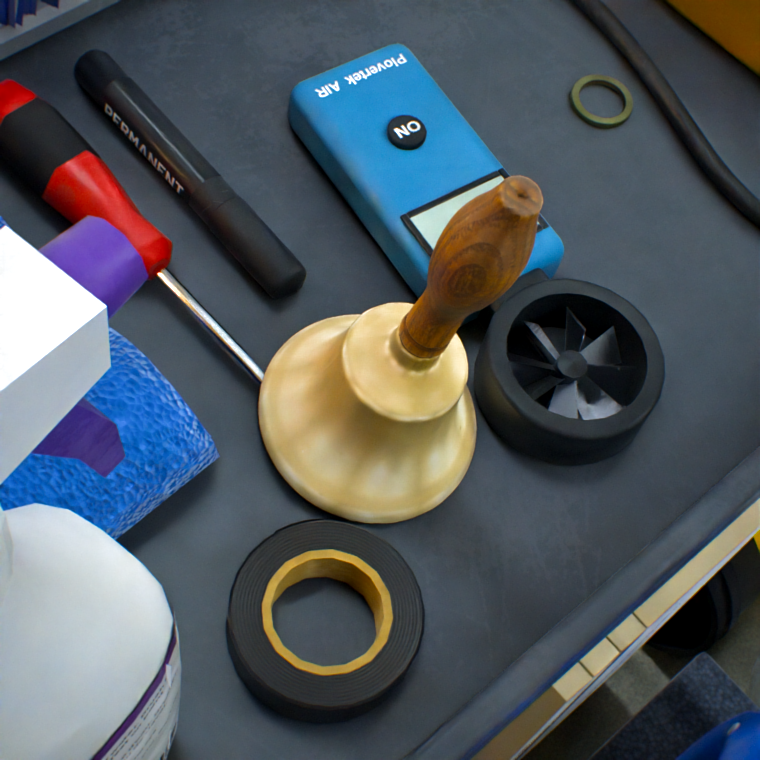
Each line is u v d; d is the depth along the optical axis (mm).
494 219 373
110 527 458
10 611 260
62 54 575
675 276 567
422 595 486
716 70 625
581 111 598
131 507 461
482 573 493
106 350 228
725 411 540
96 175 522
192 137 565
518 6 626
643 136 600
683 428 534
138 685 326
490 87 601
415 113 554
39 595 278
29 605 270
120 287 227
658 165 594
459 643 480
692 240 577
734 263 575
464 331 540
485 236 377
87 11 578
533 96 602
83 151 525
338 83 556
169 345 518
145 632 324
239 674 461
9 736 281
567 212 575
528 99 601
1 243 219
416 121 549
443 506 503
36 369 211
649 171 591
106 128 561
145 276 232
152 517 485
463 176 543
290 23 601
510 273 388
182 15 594
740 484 493
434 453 486
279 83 585
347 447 475
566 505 511
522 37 617
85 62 556
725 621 1255
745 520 811
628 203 582
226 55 588
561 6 630
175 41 587
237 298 532
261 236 527
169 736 411
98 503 454
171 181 542
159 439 464
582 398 520
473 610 486
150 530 483
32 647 274
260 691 451
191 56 585
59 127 527
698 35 633
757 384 548
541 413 498
